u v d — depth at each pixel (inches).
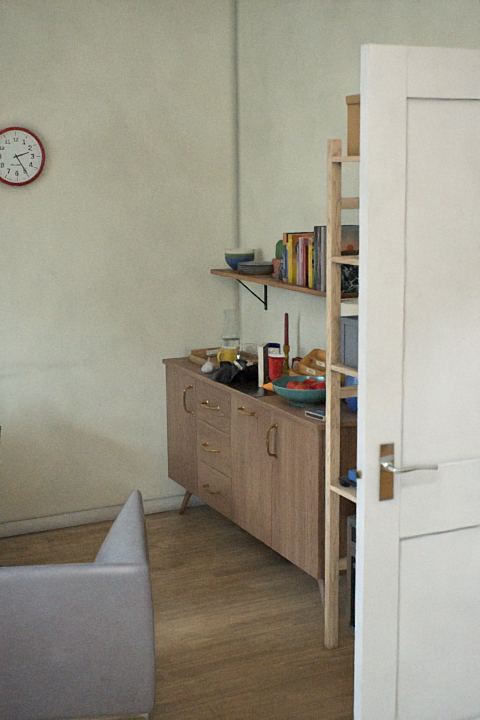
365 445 101.22
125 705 110.27
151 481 211.03
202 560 185.97
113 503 208.07
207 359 202.91
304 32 179.98
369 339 99.45
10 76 185.95
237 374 181.51
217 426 185.11
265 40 193.12
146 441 209.14
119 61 194.37
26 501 199.92
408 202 99.35
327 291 142.14
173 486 213.41
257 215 202.45
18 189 189.83
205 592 171.80
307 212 184.67
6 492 197.87
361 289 99.40
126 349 204.13
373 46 94.61
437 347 103.34
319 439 152.44
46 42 187.81
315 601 167.73
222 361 189.36
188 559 186.52
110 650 108.75
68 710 109.57
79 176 194.49
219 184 207.34
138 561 109.45
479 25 138.27
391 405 101.65
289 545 163.69
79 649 108.27
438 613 108.85
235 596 170.06
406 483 103.87
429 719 110.75
